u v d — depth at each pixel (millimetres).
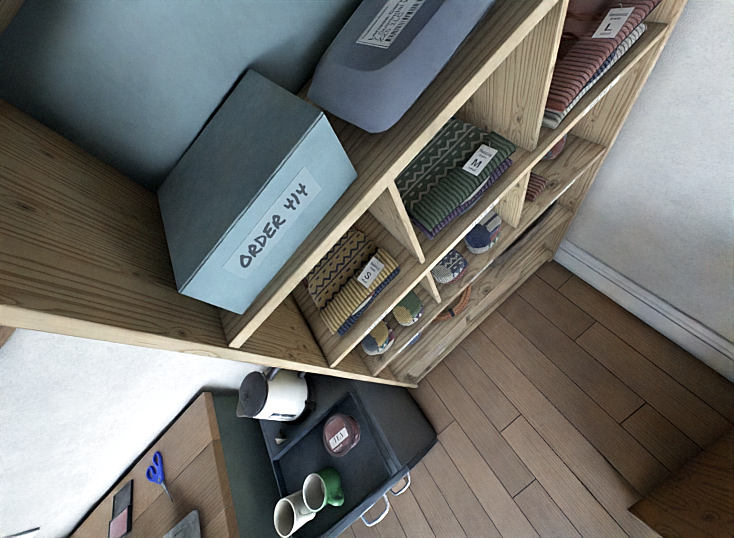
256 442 938
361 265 558
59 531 962
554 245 1163
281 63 436
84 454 788
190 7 343
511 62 421
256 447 924
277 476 826
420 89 290
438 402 1319
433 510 1185
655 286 923
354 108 323
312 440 832
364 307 559
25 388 564
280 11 395
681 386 955
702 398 923
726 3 433
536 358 1186
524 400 1158
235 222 266
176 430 886
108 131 372
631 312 1081
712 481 766
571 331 1158
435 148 540
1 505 729
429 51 280
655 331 1033
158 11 331
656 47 500
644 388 997
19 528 830
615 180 786
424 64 283
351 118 333
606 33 450
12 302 183
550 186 733
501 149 467
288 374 841
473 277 753
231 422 908
